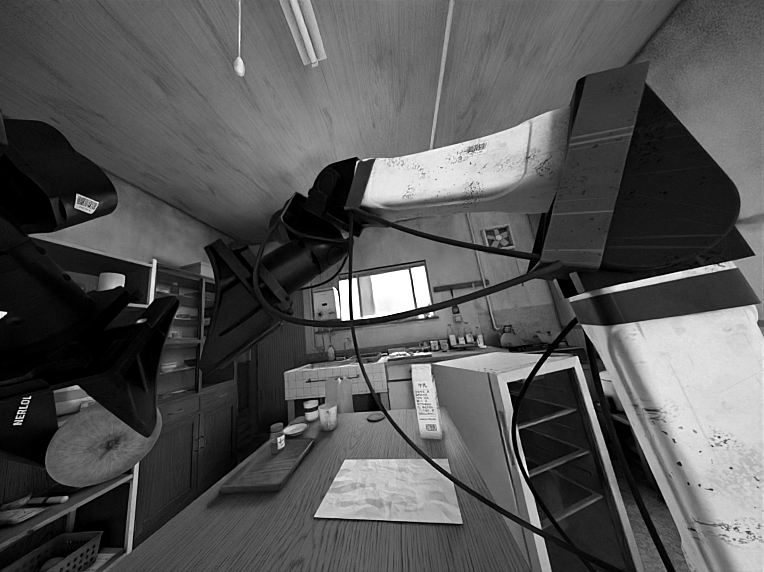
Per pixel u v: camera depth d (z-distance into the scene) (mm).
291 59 1162
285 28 1045
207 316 2312
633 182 120
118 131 1418
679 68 1160
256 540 422
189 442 1617
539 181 157
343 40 1112
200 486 1637
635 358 125
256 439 2588
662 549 150
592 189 126
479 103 1516
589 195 126
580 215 127
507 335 2055
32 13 914
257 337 210
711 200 105
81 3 904
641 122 121
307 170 1927
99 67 1104
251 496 550
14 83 1126
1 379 127
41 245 1067
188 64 1133
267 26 1031
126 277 1574
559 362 960
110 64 1097
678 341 117
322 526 436
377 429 847
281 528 443
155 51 1070
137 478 1226
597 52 1297
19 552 1109
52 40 995
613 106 127
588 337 180
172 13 959
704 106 1094
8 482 1108
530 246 2539
